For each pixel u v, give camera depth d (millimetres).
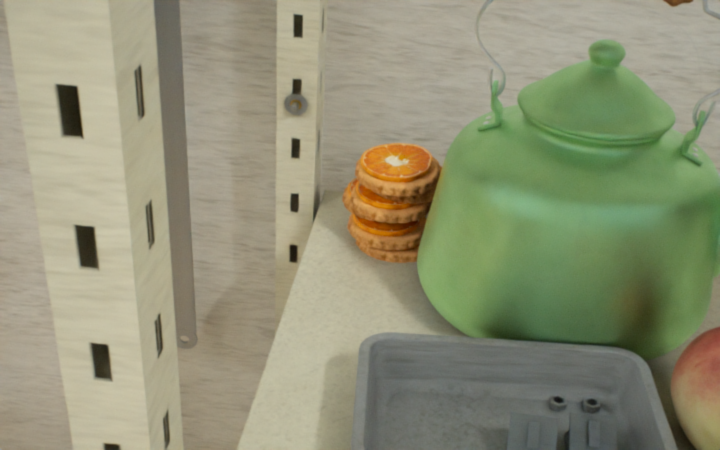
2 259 913
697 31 738
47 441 1046
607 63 570
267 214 861
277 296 820
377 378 570
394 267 700
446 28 752
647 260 559
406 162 690
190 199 859
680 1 545
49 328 956
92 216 307
